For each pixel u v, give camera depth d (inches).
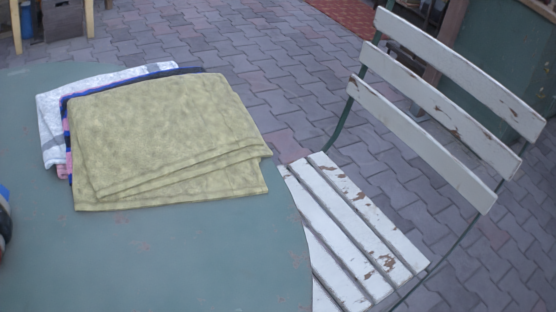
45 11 75.17
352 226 28.85
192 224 15.07
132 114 16.54
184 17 100.37
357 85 31.71
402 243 28.22
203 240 14.58
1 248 11.07
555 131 92.60
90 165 14.72
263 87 78.25
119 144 15.64
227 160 17.45
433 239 54.33
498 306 45.58
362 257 26.71
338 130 35.40
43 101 17.45
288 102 75.51
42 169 15.53
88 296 11.66
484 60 65.84
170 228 14.71
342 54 97.50
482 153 23.64
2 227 11.32
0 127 16.95
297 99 76.94
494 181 68.00
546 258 53.73
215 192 16.36
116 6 101.84
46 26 77.70
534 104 69.57
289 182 31.38
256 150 18.31
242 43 92.44
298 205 29.63
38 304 10.80
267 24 104.49
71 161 15.11
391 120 29.58
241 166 17.64
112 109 16.29
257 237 15.16
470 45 67.71
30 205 13.89
